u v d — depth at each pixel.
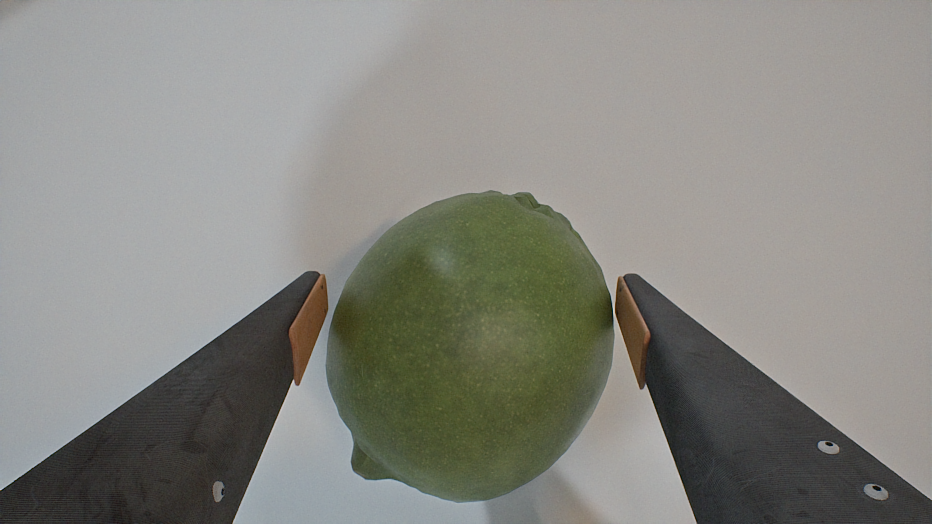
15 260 0.199
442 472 0.145
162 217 0.201
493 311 0.139
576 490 0.193
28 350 0.195
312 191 0.203
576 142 0.207
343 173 0.204
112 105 0.206
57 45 0.208
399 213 0.203
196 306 0.198
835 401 0.198
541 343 0.140
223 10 0.210
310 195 0.203
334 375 0.153
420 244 0.148
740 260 0.203
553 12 0.212
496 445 0.141
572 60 0.210
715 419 0.107
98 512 0.087
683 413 0.114
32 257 0.199
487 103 0.208
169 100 0.206
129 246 0.200
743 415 0.107
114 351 0.196
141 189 0.202
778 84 0.211
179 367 0.121
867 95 0.211
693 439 0.108
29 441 0.192
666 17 0.213
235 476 0.107
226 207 0.202
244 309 0.198
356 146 0.205
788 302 0.201
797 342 0.200
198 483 0.096
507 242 0.148
